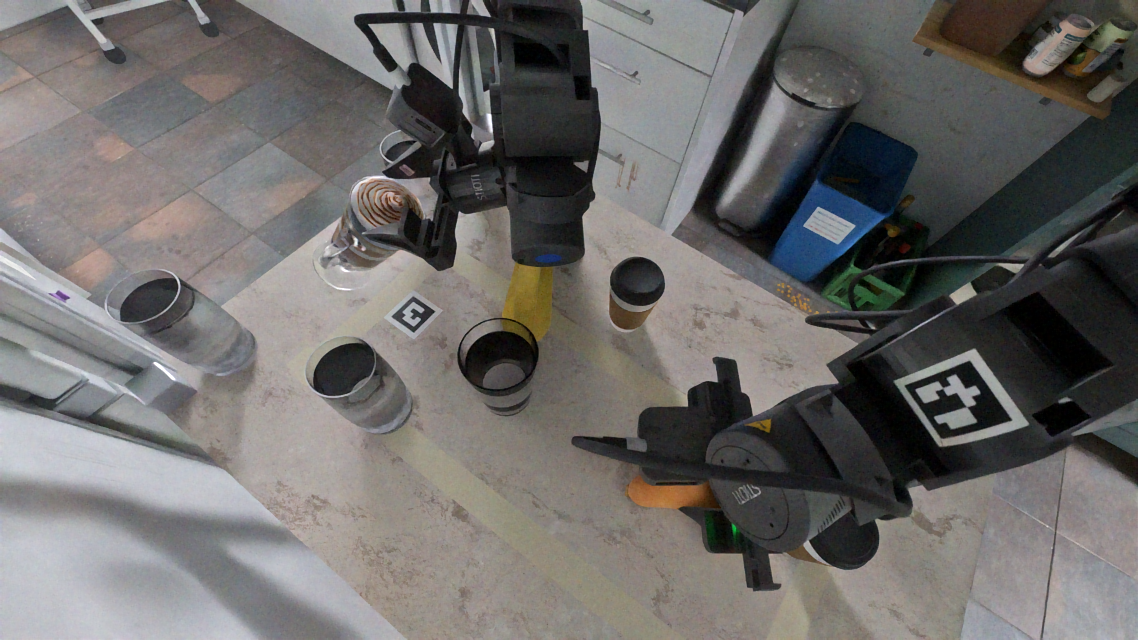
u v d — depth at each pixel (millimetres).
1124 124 1065
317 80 2059
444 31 607
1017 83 1095
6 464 411
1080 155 1158
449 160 389
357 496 483
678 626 452
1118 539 1385
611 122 1416
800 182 1601
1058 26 1015
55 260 1531
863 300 1626
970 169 1480
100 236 1588
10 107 1833
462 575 457
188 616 400
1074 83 1089
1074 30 994
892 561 497
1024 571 1319
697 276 656
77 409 590
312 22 1954
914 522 518
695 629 452
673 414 291
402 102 317
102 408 619
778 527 211
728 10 1005
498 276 628
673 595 464
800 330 627
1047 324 189
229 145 1834
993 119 1354
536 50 298
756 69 1433
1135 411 429
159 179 1725
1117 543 1379
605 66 1238
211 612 428
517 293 522
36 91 1886
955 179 1526
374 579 450
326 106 1988
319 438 508
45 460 459
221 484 756
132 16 2163
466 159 382
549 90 290
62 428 544
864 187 1663
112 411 630
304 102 1986
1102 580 1325
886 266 438
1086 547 1366
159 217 1645
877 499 180
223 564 524
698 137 1275
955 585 491
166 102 1917
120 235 1596
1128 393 167
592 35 1235
